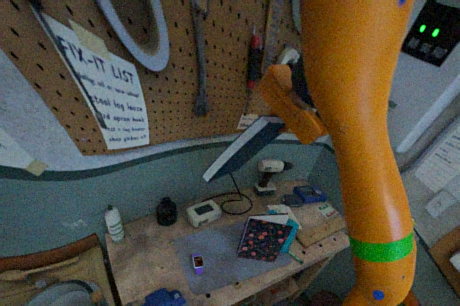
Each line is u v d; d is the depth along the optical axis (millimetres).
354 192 276
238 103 602
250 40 477
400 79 582
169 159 696
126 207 754
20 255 594
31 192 494
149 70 422
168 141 601
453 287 808
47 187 500
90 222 672
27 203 507
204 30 426
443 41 518
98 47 378
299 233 1049
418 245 911
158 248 807
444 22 514
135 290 704
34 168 463
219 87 521
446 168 663
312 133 398
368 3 158
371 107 194
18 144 431
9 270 591
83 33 366
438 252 810
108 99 422
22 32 351
